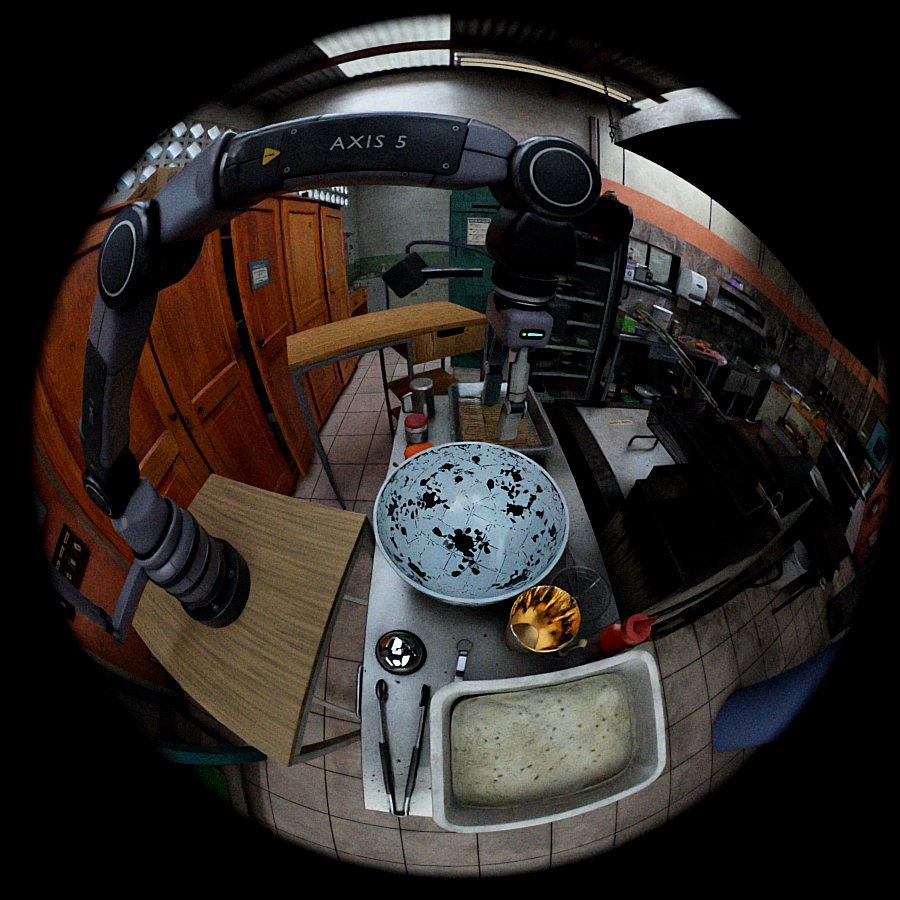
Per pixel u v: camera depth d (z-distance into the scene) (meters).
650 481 0.460
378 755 0.212
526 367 0.201
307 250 1.495
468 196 1.815
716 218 1.237
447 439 0.768
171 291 0.492
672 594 0.335
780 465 0.400
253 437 1.222
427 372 1.980
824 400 1.334
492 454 0.534
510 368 0.204
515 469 0.525
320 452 1.316
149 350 0.463
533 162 0.085
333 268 1.973
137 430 0.453
